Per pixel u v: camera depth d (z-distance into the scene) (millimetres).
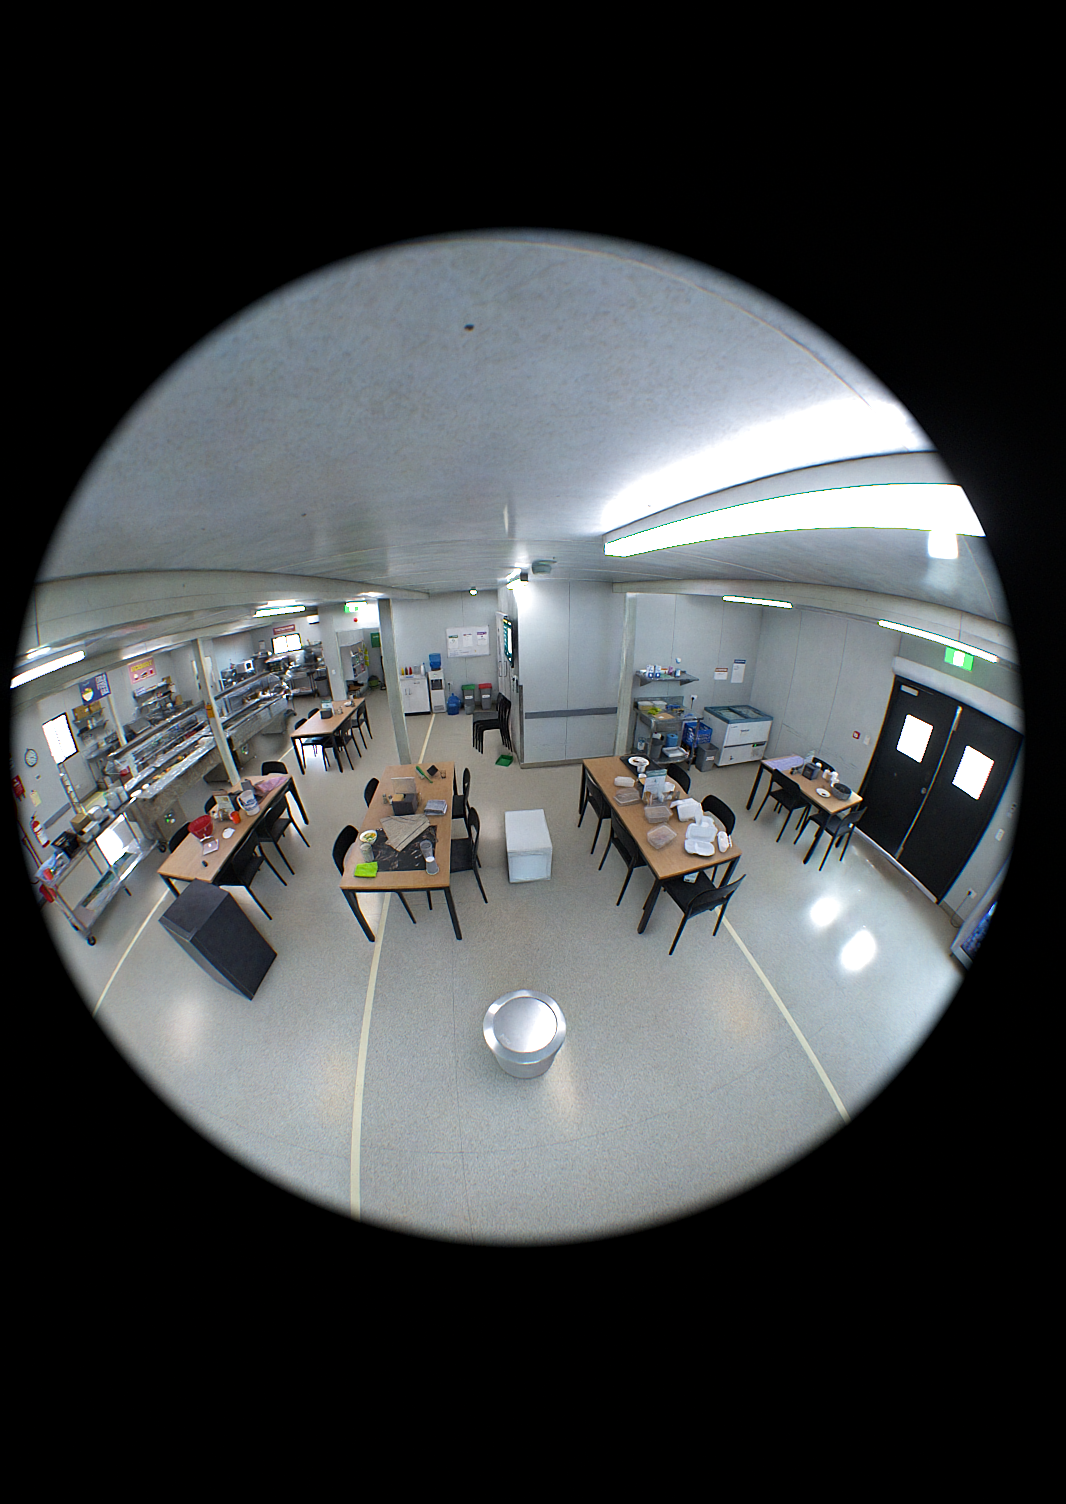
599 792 2980
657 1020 1593
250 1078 924
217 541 508
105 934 1257
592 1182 634
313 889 2688
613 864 3086
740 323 77
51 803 1463
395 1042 1489
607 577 3133
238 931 1593
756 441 254
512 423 316
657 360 160
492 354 173
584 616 4174
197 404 105
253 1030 1270
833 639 3126
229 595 858
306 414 209
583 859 3182
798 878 2479
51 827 1386
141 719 5099
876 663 2483
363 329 110
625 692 4201
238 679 7697
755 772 4530
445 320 120
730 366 135
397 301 88
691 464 385
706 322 91
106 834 2568
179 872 1718
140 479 148
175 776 2946
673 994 1754
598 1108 1088
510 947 2276
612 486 553
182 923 1242
